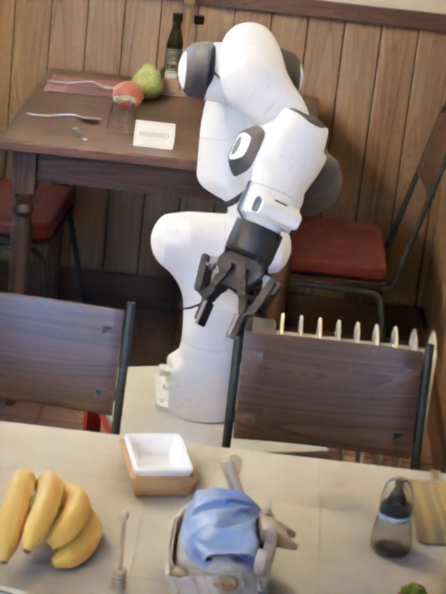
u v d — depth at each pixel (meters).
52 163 4.037
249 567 1.984
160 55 4.755
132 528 2.218
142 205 4.902
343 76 4.740
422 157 4.477
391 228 4.874
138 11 4.719
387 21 4.660
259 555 1.948
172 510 2.278
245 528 2.007
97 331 2.827
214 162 2.887
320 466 2.453
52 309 2.839
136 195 4.892
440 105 4.747
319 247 4.316
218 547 1.972
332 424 2.797
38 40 4.765
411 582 1.951
